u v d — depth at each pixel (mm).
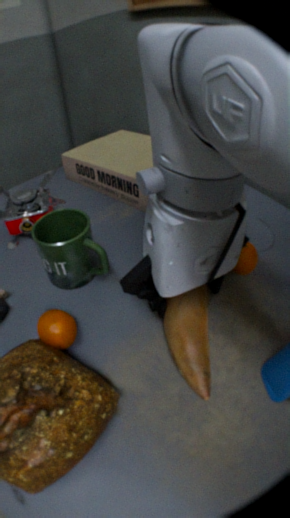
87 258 366
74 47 749
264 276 359
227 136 76
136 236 461
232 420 226
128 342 324
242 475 170
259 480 156
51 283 410
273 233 422
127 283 260
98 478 205
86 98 911
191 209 177
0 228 538
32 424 184
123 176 489
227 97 64
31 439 177
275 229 429
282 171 63
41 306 381
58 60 883
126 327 340
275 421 206
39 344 273
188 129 131
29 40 758
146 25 463
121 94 745
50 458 175
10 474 165
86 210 537
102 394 232
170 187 175
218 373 272
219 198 163
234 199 168
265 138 59
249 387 249
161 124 142
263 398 233
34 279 421
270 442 188
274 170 66
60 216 390
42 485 169
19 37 724
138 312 353
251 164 76
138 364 301
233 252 239
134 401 268
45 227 388
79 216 381
